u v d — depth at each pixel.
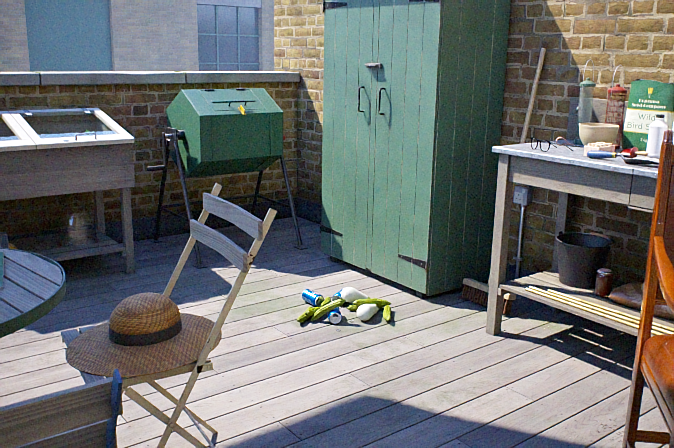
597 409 2.440
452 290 3.656
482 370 2.729
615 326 2.575
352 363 2.770
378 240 3.701
